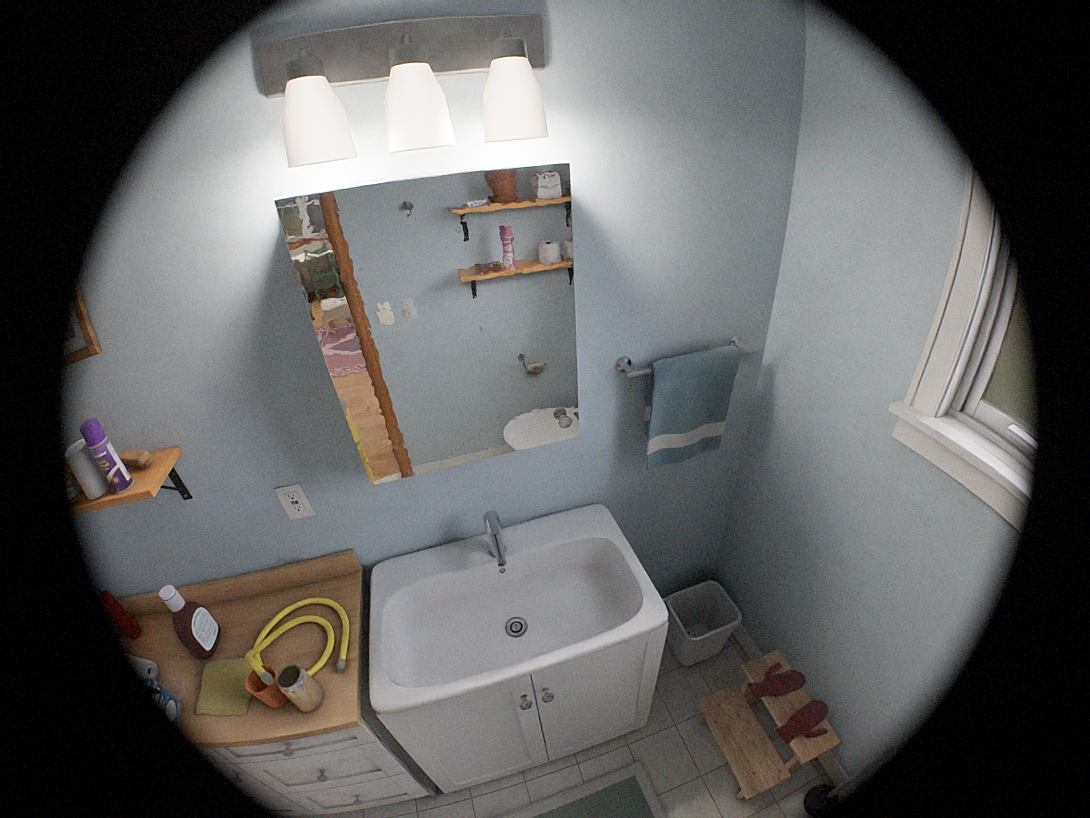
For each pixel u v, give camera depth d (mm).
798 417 1233
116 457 756
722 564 1813
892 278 858
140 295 744
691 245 1062
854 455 1060
